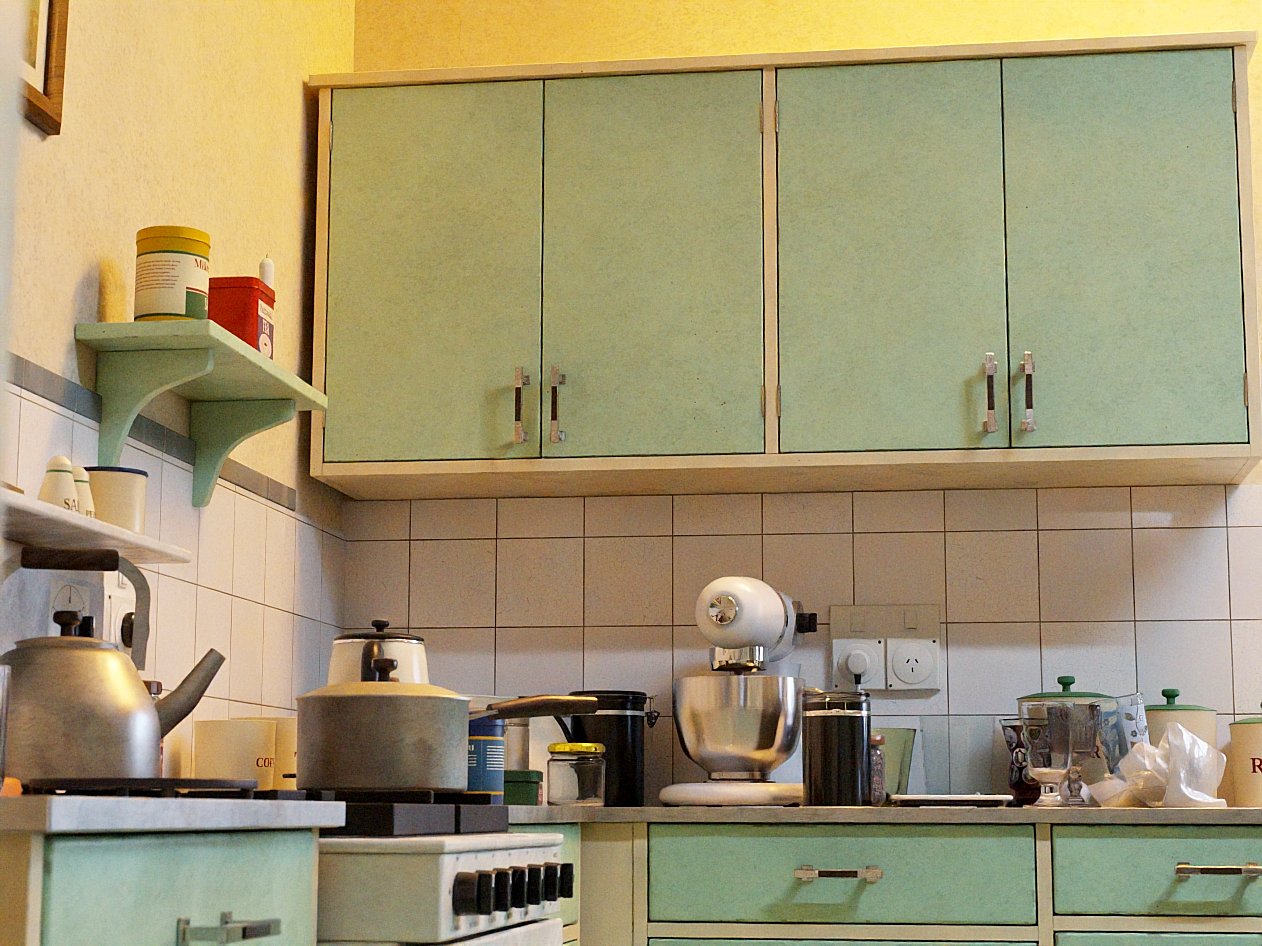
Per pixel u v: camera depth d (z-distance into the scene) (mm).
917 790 3596
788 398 3439
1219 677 3553
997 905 3063
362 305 3564
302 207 3612
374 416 3533
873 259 3452
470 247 3552
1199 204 3391
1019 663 3602
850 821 3095
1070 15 3760
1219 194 3389
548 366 3503
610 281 3509
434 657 3746
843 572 3666
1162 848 3043
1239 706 3542
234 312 2945
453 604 3755
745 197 3498
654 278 3499
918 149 3468
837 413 3424
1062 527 3625
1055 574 3615
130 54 2865
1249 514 3584
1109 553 3608
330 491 3740
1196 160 3402
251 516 3293
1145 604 3587
